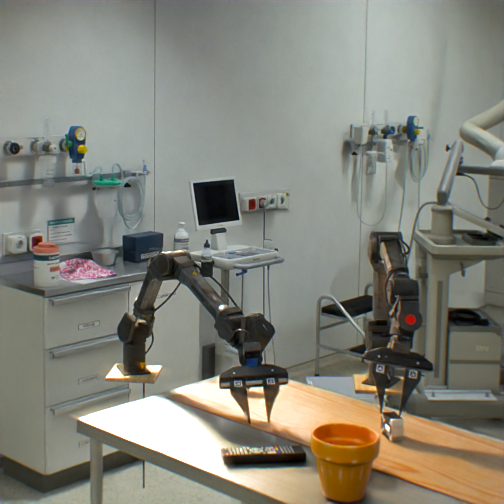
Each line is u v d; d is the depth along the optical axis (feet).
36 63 14.188
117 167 15.473
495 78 23.774
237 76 17.246
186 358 15.116
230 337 8.104
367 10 19.796
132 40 15.443
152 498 13.488
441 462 7.246
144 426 7.964
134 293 14.212
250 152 17.682
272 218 18.298
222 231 16.290
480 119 20.468
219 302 8.336
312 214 19.150
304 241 19.052
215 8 16.694
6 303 13.752
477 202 23.726
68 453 13.614
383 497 6.647
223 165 17.209
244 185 17.652
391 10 20.393
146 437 7.720
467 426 16.410
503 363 19.049
